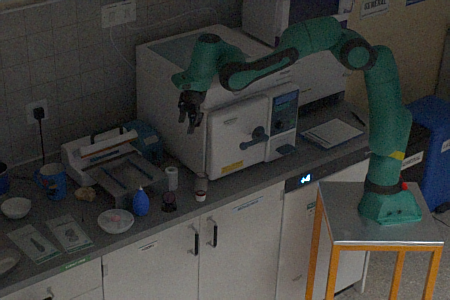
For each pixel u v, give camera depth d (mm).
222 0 3216
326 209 2872
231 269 3041
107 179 2756
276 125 2887
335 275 2786
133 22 3001
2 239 2575
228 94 2748
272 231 3092
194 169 2887
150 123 3056
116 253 2633
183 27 3156
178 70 2793
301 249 3263
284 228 3130
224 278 3039
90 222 2659
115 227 2621
